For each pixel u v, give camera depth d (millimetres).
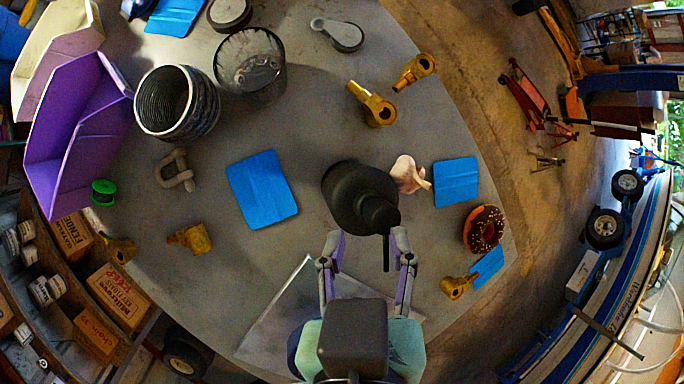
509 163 1409
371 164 344
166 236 304
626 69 766
